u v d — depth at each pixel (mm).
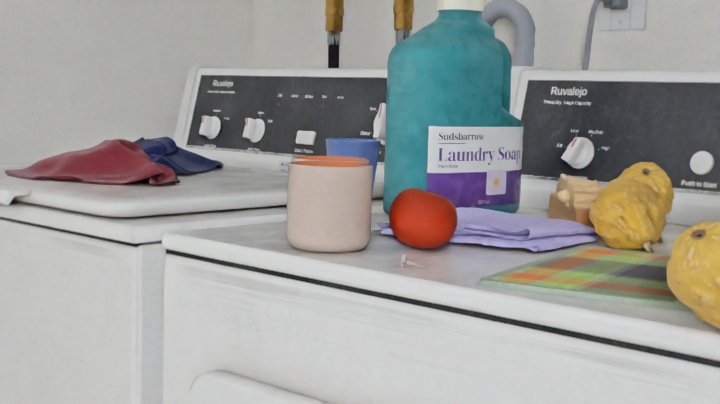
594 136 1382
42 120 1850
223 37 2124
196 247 1044
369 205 988
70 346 1219
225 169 1703
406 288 857
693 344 688
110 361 1163
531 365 779
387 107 1277
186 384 1070
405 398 867
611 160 1358
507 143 1311
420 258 957
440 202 991
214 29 2106
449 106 1244
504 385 797
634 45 1588
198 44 2081
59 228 1227
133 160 1493
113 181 1394
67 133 1888
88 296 1187
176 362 1080
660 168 1224
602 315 736
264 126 1815
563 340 760
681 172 1291
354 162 1027
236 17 2144
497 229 1033
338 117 1704
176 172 1549
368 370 894
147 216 1210
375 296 888
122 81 1961
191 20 2063
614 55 1612
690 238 683
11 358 1316
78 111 1900
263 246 1003
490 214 1165
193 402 1015
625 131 1353
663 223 1031
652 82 1340
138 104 1991
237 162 1853
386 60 1931
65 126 1884
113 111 1953
